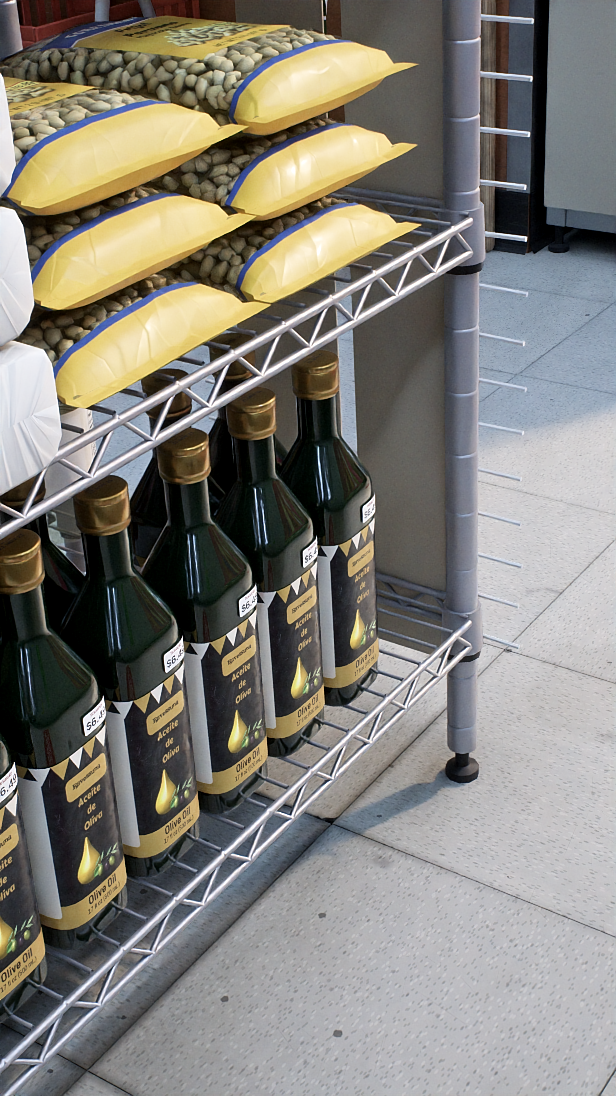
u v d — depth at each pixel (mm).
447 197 1079
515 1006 1093
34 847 885
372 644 1133
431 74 1078
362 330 1208
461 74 1033
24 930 868
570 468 1830
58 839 879
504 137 2457
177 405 1012
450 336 1127
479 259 1096
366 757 1355
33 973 885
